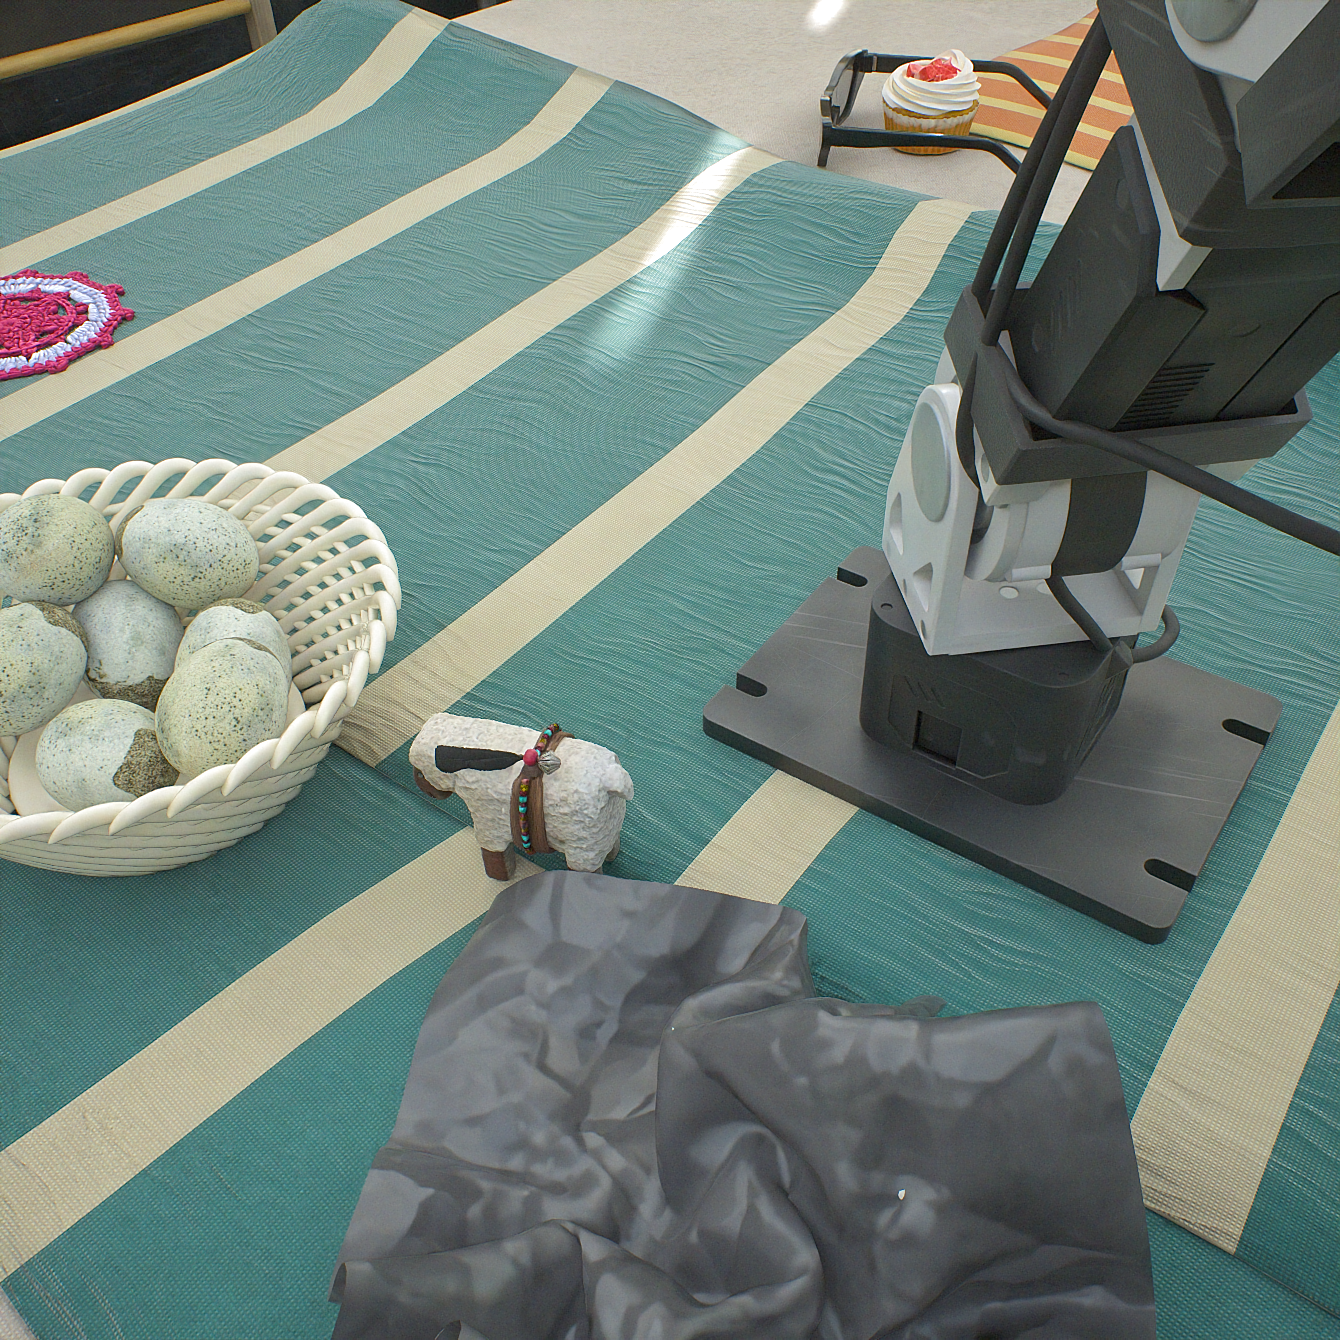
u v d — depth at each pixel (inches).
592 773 16.57
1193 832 18.02
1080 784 18.69
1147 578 17.08
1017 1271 13.24
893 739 19.10
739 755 19.73
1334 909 17.53
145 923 17.76
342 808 19.22
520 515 24.33
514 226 33.35
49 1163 15.31
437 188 35.11
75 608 19.71
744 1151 13.76
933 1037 12.70
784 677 20.42
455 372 28.15
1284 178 8.37
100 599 19.57
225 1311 14.06
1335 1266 14.15
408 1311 11.87
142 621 19.54
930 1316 13.71
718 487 24.87
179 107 39.45
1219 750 19.13
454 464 25.59
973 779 18.62
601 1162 14.82
